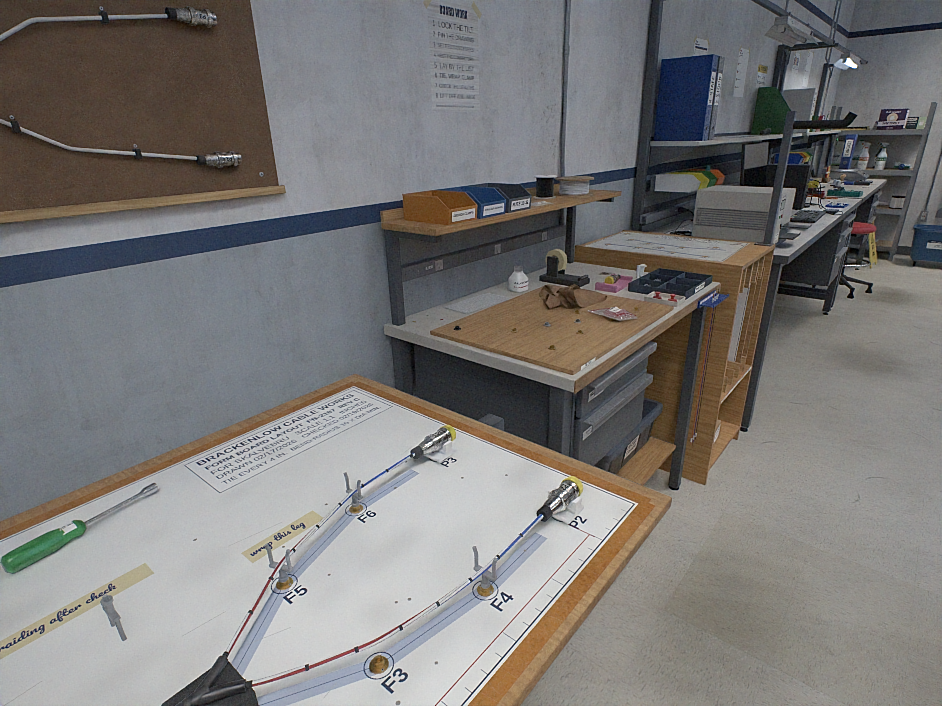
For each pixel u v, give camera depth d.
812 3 4.499
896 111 5.607
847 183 4.934
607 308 1.636
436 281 1.741
